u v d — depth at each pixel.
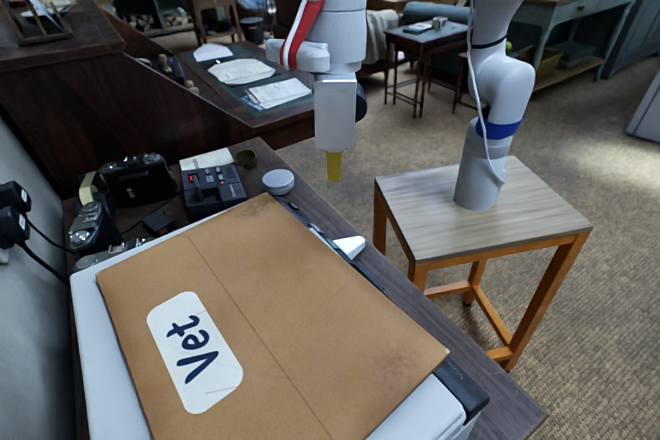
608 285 1.467
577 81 3.118
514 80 0.632
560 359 1.240
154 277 0.411
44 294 0.571
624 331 1.310
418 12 3.065
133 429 0.296
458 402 0.302
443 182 0.925
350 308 0.367
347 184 2.099
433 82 2.991
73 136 0.812
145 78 0.831
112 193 0.764
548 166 2.144
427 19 3.009
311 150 2.422
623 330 1.313
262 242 0.447
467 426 0.342
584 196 1.912
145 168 0.739
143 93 0.845
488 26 0.613
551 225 0.783
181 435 0.283
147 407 0.301
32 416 0.410
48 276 0.616
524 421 0.422
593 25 3.045
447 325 0.524
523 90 0.652
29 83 0.725
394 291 0.575
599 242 1.652
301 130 1.179
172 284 0.402
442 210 0.840
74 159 0.837
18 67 0.700
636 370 1.202
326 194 2.034
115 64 0.786
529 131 2.483
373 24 2.806
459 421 0.307
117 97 0.820
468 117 2.691
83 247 0.554
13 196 0.530
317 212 0.737
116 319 0.369
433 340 0.335
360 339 0.339
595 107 2.715
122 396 0.318
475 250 0.745
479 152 0.741
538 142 2.364
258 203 0.509
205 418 0.292
